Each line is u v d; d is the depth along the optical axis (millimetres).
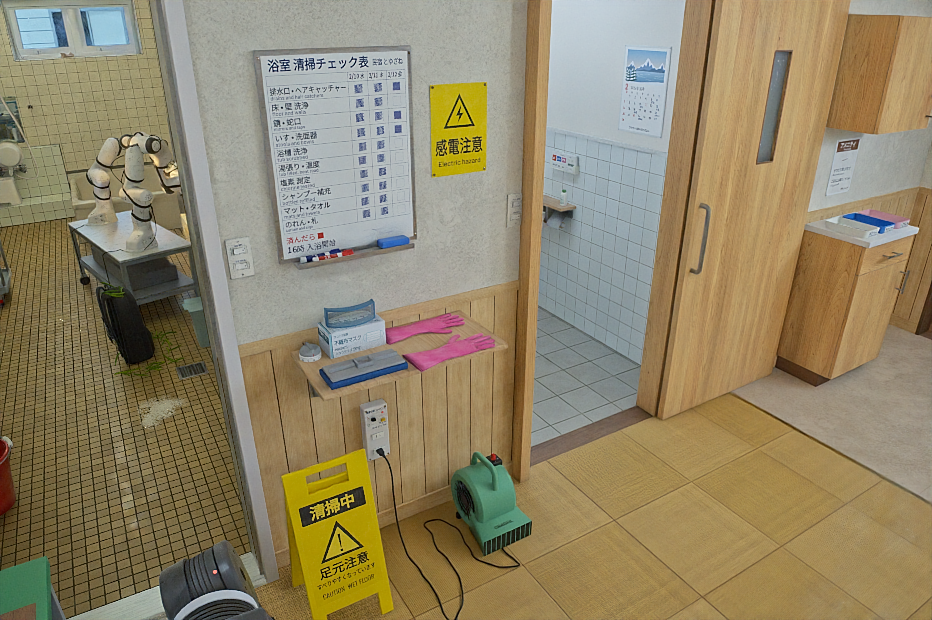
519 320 2473
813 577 2261
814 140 2993
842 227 3158
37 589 1322
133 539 2439
